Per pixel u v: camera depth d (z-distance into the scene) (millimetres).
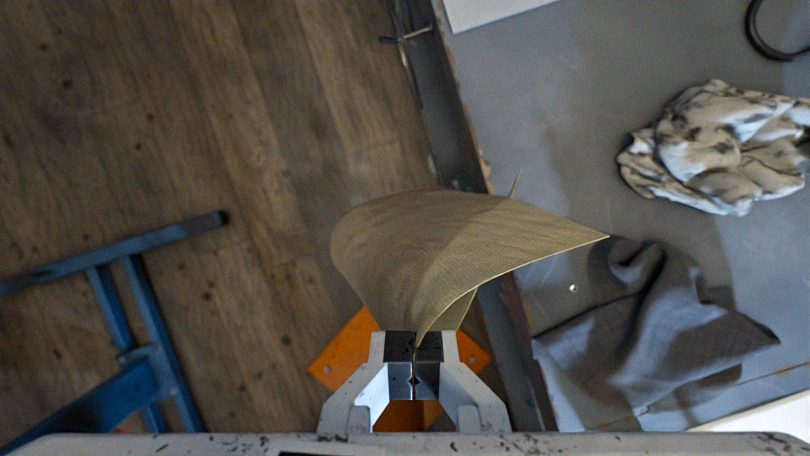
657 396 357
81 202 1289
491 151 350
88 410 1006
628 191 354
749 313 365
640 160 334
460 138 411
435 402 1348
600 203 355
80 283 1312
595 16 341
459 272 161
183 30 1248
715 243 359
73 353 1331
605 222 356
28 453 90
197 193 1292
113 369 1337
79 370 1336
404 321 162
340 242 387
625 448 91
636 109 348
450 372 122
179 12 1244
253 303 1324
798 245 360
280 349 1339
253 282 1318
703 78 346
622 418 372
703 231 358
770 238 359
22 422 1349
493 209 232
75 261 1240
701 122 303
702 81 347
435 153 795
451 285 153
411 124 1281
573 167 352
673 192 329
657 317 340
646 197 352
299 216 1302
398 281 195
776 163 318
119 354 1268
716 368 344
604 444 92
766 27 343
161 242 1238
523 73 344
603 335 361
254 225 1302
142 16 1243
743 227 358
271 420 1359
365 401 119
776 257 361
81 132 1271
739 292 363
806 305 365
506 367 834
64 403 1345
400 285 188
